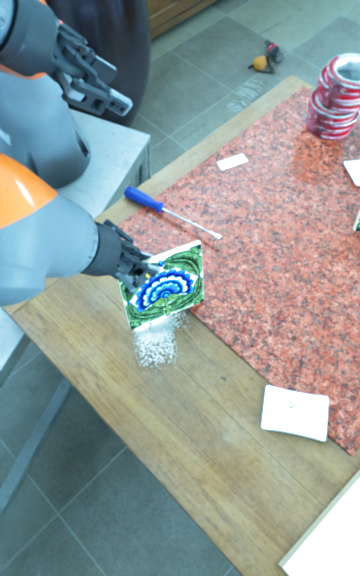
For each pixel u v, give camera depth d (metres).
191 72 2.382
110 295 0.885
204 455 0.745
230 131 1.107
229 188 1.016
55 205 0.504
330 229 0.964
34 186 0.481
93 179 1.191
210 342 0.840
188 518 1.379
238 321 0.858
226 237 0.952
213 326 0.852
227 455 0.745
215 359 0.824
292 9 2.655
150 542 1.348
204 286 0.894
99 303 0.877
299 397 0.774
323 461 0.743
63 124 1.088
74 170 1.172
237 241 0.947
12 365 0.985
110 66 0.595
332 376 0.809
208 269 0.913
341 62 1.004
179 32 2.544
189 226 0.965
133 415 0.774
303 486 0.725
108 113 1.897
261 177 1.033
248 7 2.662
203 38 2.521
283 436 0.761
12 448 1.470
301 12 2.641
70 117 1.120
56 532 1.358
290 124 1.116
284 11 2.646
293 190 1.015
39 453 1.464
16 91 1.007
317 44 2.503
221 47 2.485
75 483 1.422
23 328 0.850
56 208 0.504
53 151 1.107
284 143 1.085
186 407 0.782
